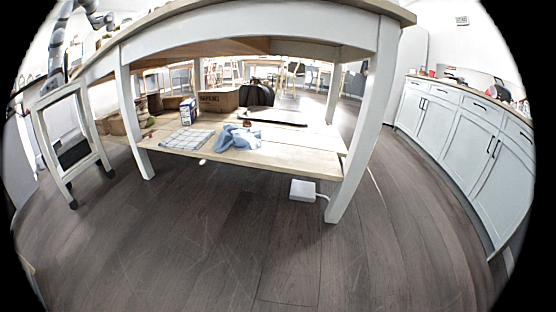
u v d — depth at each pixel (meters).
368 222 0.610
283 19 0.286
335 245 0.525
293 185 0.767
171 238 0.499
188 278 0.386
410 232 0.531
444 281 0.261
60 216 0.348
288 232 0.578
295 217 0.641
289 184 0.818
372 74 0.317
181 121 0.876
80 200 0.505
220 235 0.546
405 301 0.276
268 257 0.487
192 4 0.251
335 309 0.322
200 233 0.541
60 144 0.904
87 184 0.625
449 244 0.404
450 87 0.699
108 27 0.472
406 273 0.371
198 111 1.062
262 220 0.621
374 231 0.566
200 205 0.658
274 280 0.417
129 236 0.454
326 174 0.501
